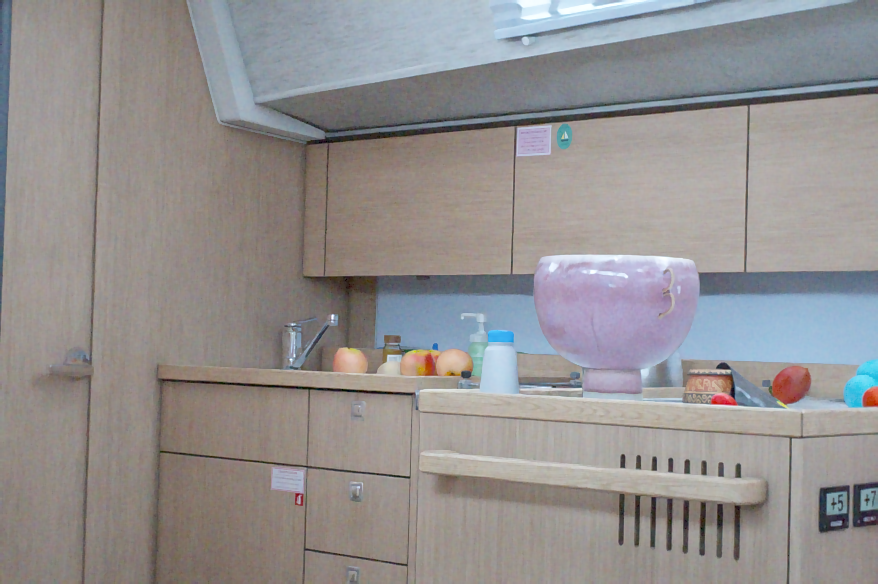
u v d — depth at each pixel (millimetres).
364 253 3884
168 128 3705
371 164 3881
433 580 2277
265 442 3442
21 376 3406
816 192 3076
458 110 3665
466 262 3664
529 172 3551
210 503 3555
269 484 3428
